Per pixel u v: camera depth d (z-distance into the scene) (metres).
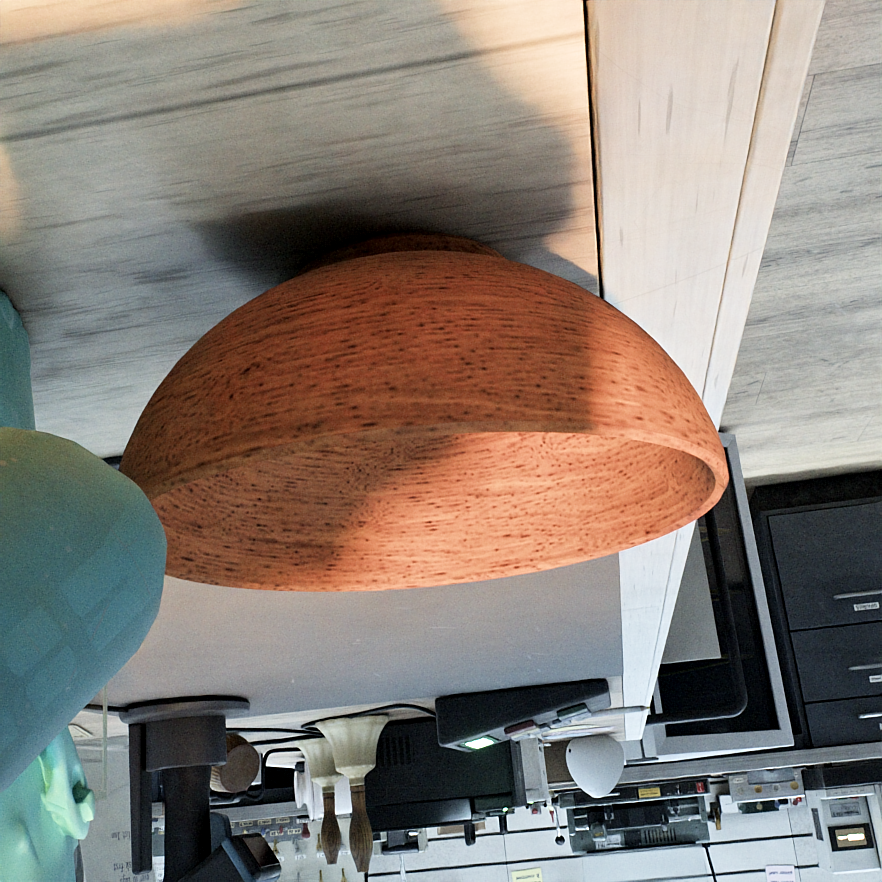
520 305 0.182
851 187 1.883
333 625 0.630
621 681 1.140
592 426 0.172
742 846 3.867
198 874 0.853
